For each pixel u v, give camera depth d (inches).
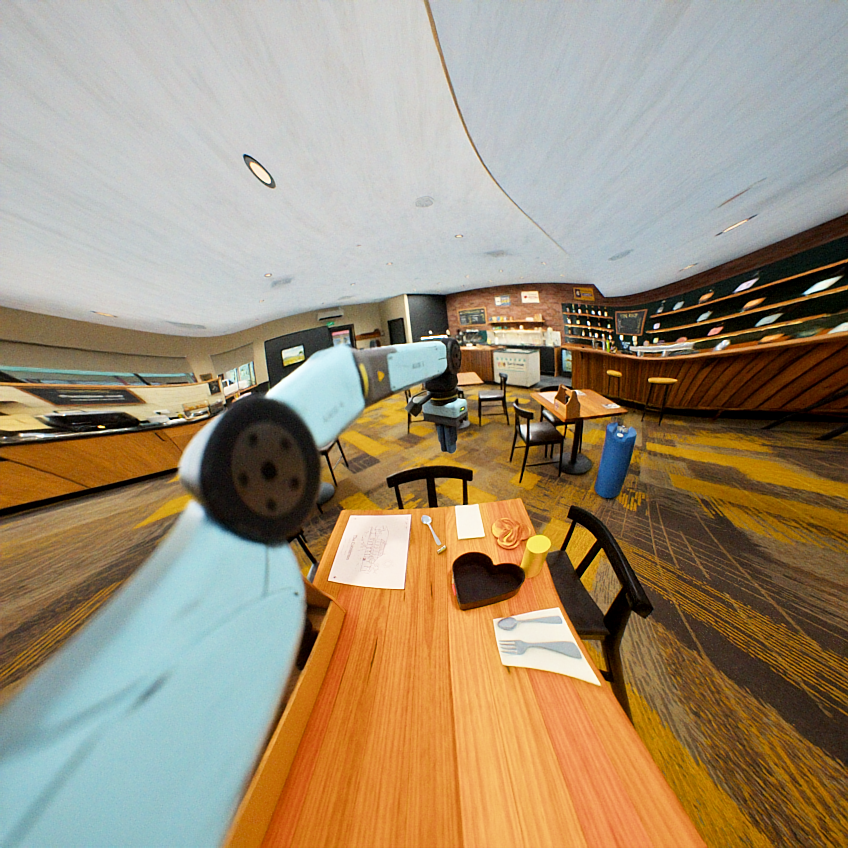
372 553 33.68
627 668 33.16
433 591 26.33
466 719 14.88
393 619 21.67
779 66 48.51
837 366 100.37
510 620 19.49
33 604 62.18
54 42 48.04
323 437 8.59
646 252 93.62
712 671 34.74
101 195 68.37
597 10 32.66
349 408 9.85
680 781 29.10
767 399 107.45
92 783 3.88
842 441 90.41
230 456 4.70
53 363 171.51
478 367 252.74
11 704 4.67
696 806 28.60
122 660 3.85
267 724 5.26
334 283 186.31
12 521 101.80
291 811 14.62
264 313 199.66
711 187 68.59
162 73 46.18
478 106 33.76
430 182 57.62
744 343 151.45
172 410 133.42
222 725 4.63
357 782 14.41
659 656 34.57
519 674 16.05
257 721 5.03
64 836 3.87
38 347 169.47
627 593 21.40
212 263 85.20
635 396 141.34
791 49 47.24
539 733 14.64
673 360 110.09
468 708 15.12
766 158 67.97
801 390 103.93
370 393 11.23
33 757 3.71
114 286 113.89
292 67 42.17
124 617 4.14
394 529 38.77
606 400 85.80
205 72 44.59
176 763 4.34
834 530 56.58
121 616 4.25
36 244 95.15
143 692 3.94
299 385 7.86
